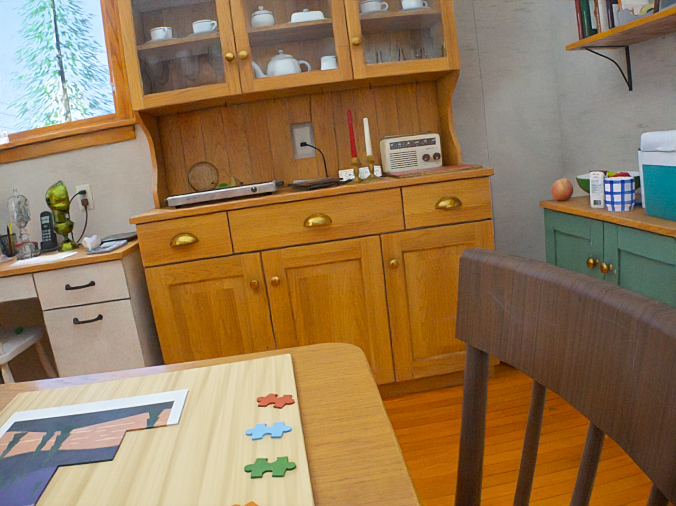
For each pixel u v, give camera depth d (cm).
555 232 178.1
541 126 227.3
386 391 203.2
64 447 43.3
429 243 187.3
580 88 204.5
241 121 214.1
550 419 169.4
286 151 218.1
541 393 37.3
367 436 41.7
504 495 135.7
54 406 52.7
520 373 206.8
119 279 176.7
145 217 176.4
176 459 40.4
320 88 199.7
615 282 143.0
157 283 182.5
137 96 181.9
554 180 232.9
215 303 185.8
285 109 214.5
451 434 170.7
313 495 34.9
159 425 46.1
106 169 216.5
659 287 123.7
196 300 185.0
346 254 185.7
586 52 194.4
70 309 177.4
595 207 153.8
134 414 48.8
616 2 152.1
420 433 174.3
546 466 144.8
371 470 37.0
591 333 30.3
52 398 54.9
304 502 33.4
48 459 41.4
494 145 227.5
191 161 215.8
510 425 170.2
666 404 23.0
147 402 51.2
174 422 46.4
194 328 187.1
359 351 60.1
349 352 60.2
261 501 34.0
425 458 159.3
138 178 218.5
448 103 207.3
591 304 30.3
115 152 215.4
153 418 47.6
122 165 216.8
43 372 232.8
